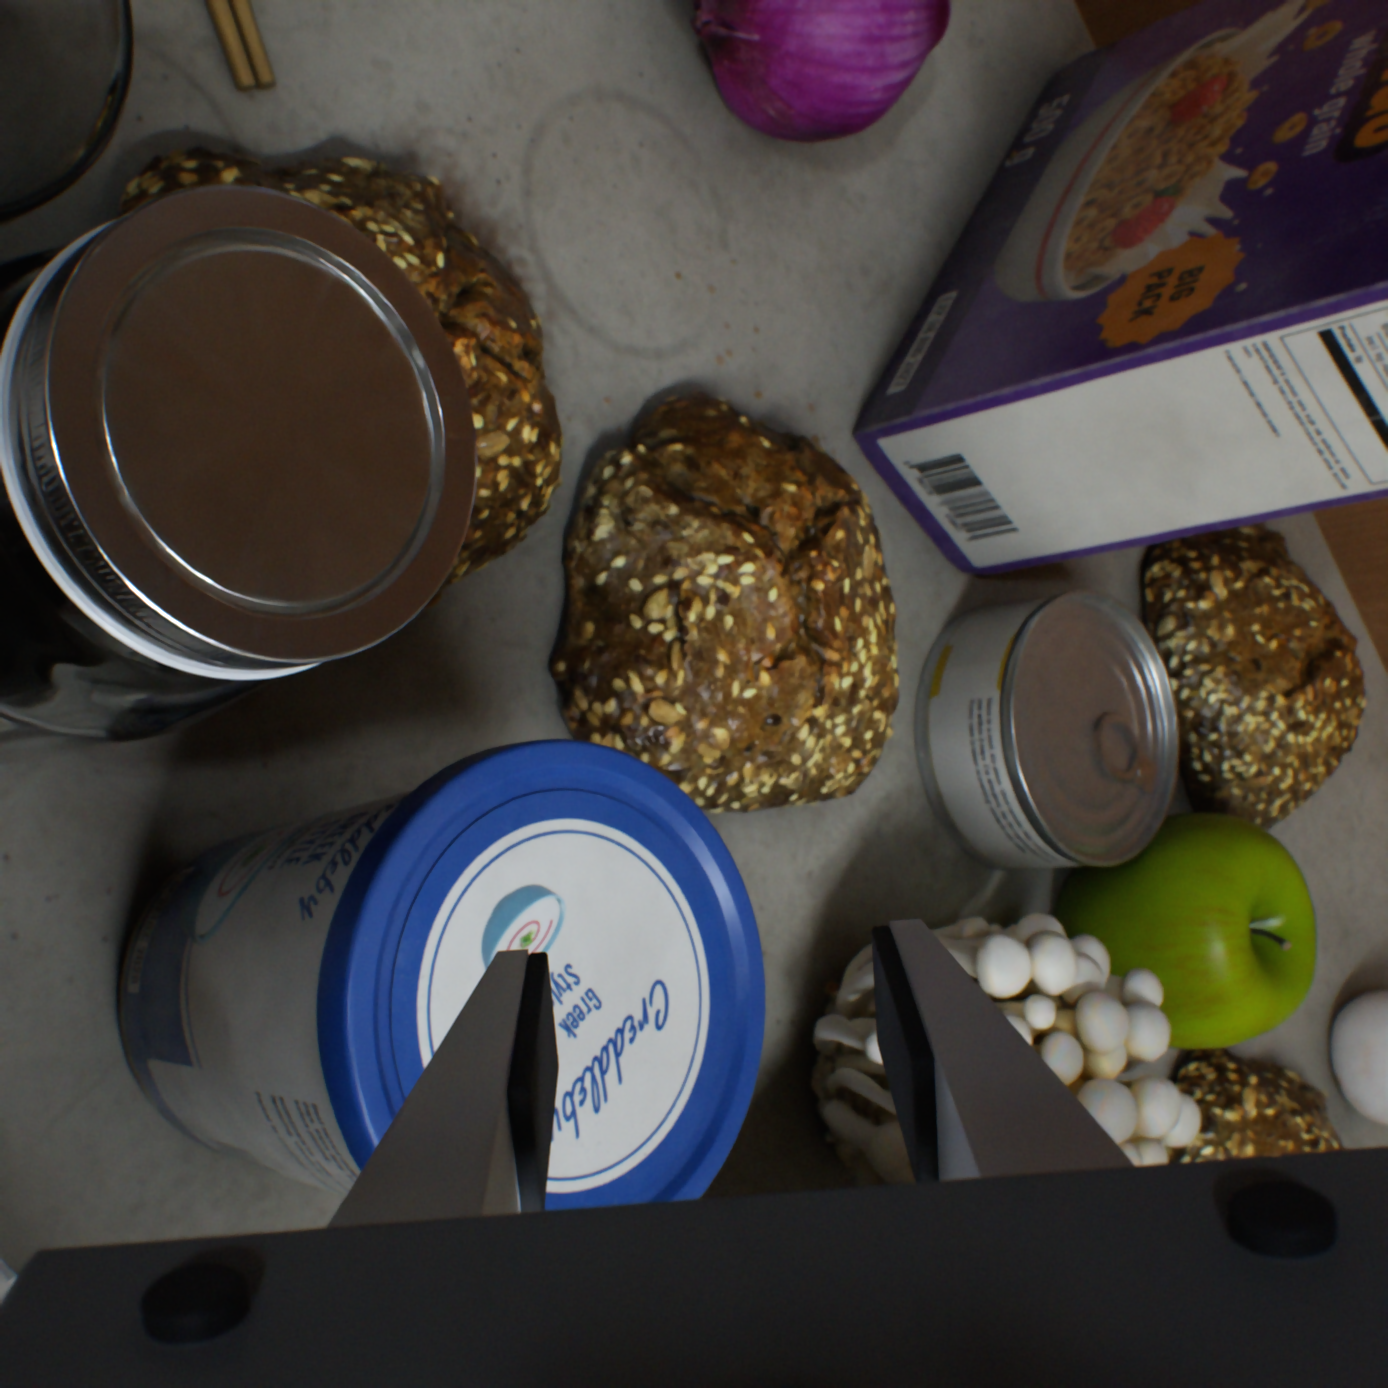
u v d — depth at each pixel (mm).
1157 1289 104
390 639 450
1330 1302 102
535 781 338
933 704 570
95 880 396
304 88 447
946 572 591
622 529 482
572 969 339
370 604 288
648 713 470
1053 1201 114
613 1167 341
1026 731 556
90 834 396
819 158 568
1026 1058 162
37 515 266
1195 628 643
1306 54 537
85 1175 389
